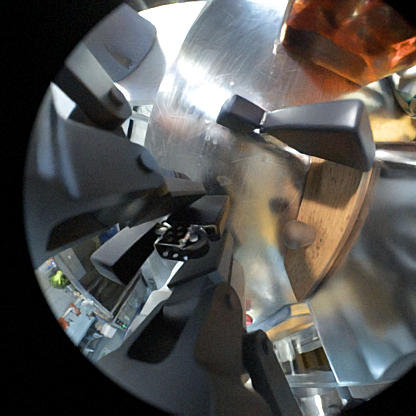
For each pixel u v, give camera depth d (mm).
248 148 75
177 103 59
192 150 72
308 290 60
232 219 91
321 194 64
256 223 93
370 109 66
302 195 89
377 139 76
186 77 53
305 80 60
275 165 80
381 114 68
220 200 72
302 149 51
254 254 105
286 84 61
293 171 82
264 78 59
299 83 61
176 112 61
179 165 74
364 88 60
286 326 163
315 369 165
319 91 63
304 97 65
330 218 55
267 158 78
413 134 74
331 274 52
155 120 61
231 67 54
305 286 64
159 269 108
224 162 76
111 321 436
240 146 74
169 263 104
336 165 52
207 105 63
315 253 62
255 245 101
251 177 81
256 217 92
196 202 68
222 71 55
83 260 528
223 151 74
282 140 51
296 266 81
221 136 71
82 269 314
